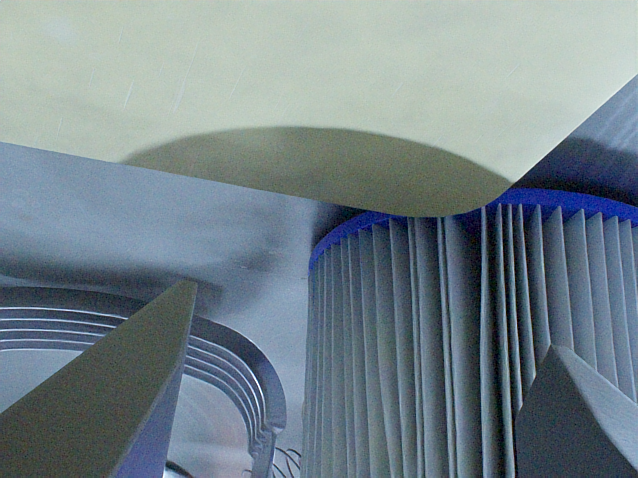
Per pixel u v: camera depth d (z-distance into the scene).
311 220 0.280
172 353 0.075
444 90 0.193
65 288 0.329
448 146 0.212
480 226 0.263
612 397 0.084
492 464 0.234
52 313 0.336
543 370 0.093
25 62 0.191
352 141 0.212
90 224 0.288
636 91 0.216
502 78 0.189
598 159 0.243
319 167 0.223
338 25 0.177
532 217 0.255
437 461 0.235
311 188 0.232
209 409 0.460
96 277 0.324
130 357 0.073
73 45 0.186
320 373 0.270
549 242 0.255
